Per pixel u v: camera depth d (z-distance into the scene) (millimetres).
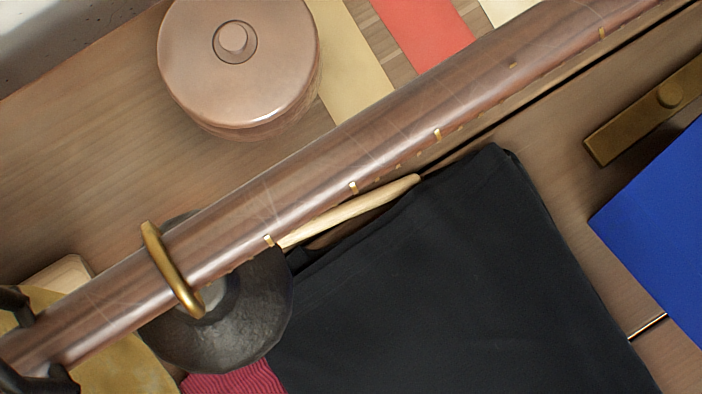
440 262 901
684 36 955
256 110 855
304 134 945
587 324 901
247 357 431
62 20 1020
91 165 942
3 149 943
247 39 844
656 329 926
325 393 888
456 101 361
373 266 911
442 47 953
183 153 943
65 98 948
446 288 896
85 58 952
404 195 939
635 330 927
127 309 353
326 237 935
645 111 935
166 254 353
